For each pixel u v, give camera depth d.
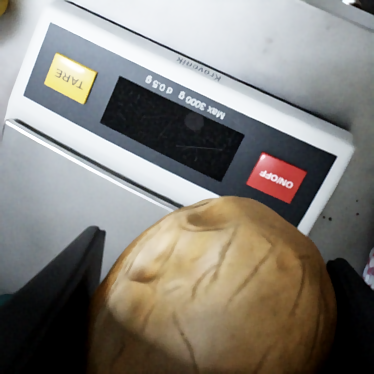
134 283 0.054
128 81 0.258
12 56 0.314
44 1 0.294
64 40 0.267
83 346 0.052
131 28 0.278
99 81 0.263
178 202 0.257
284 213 0.241
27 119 0.277
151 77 0.256
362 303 0.054
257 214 0.061
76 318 0.057
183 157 0.253
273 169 0.239
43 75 0.271
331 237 0.272
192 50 0.269
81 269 0.059
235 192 0.247
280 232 0.058
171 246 0.057
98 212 0.267
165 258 0.055
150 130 0.257
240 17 0.255
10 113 0.280
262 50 0.256
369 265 0.259
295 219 0.239
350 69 0.242
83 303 0.060
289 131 0.240
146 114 0.257
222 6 0.257
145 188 0.262
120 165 0.263
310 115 0.248
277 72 0.256
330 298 0.054
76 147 0.270
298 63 0.251
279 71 0.255
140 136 0.258
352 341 0.051
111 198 0.261
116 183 0.257
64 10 0.270
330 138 0.235
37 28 0.273
